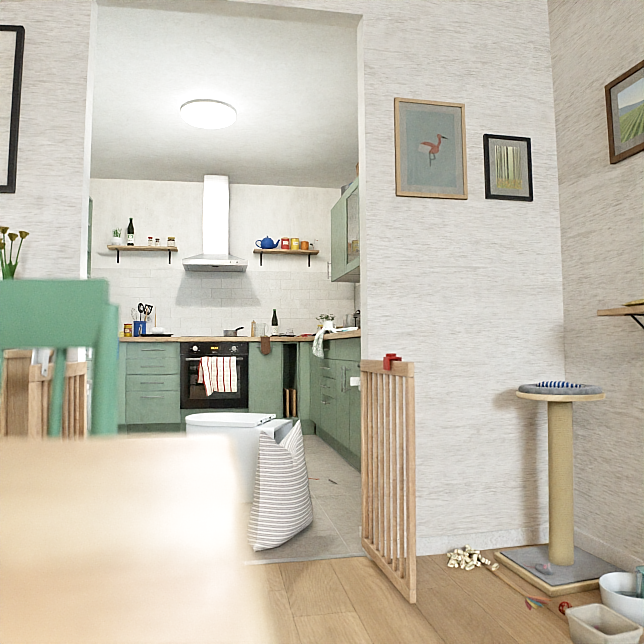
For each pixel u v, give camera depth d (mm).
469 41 2208
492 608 1599
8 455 250
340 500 2814
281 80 3366
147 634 92
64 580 114
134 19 2690
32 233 1857
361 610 1605
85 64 1921
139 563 124
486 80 2212
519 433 2149
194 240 5405
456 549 1973
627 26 1822
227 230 5213
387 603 1649
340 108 3776
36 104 1882
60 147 1890
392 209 2103
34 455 251
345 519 2495
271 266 5532
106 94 3506
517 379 2160
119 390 4642
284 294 5532
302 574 1876
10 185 1828
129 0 2012
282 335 5015
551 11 2262
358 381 2070
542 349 2188
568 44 2155
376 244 2083
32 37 1891
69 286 576
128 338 4643
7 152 1838
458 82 2187
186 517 160
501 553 1961
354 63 3163
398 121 2107
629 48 1817
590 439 2036
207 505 173
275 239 5555
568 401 1853
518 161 2201
